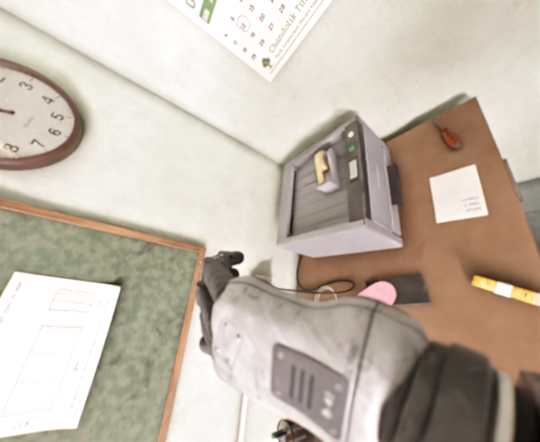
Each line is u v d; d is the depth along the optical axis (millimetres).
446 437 54
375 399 73
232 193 770
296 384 93
